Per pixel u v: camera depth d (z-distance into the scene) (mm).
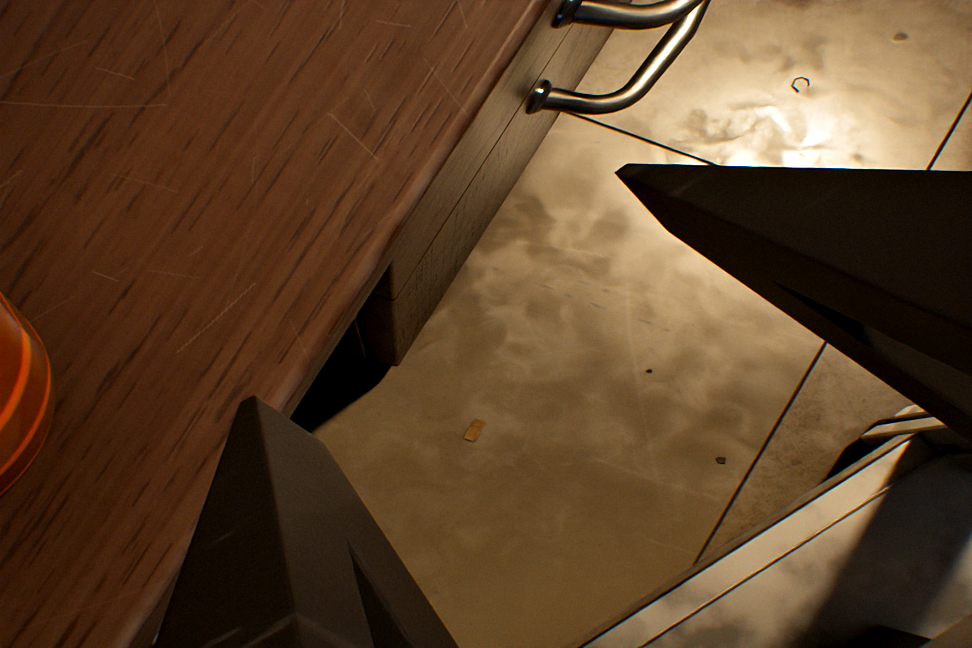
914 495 905
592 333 1063
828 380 1065
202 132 308
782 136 1091
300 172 307
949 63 1104
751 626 889
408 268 650
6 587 292
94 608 292
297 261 304
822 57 1101
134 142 307
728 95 1094
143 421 298
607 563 1039
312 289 304
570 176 1080
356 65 311
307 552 123
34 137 306
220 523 128
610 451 1051
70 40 309
